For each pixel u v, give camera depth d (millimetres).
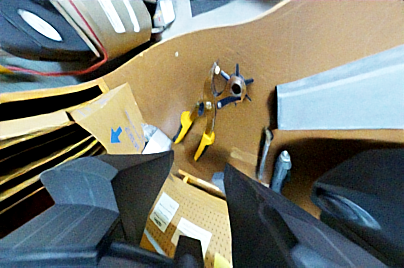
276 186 145
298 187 201
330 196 85
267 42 102
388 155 88
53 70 686
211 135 237
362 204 78
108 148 290
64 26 509
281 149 172
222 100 172
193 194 546
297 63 100
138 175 54
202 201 554
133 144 389
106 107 271
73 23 524
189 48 165
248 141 213
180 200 661
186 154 389
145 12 761
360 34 85
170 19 920
